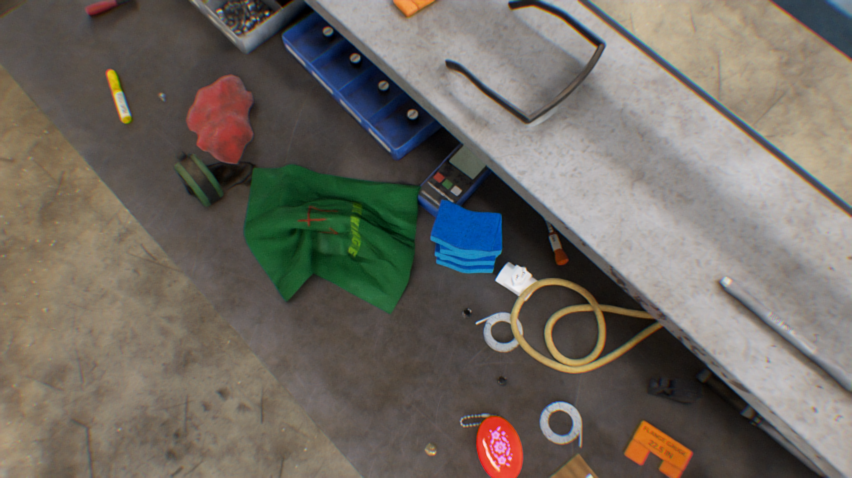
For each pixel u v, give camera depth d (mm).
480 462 1158
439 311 1249
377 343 1229
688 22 2514
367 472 1153
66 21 1472
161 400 2049
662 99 912
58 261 2201
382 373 1210
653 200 862
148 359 2091
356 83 1388
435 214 1293
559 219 855
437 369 1213
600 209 858
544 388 1201
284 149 1364
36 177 2304
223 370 2079
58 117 1390
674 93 915
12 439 2010
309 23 1438
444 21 956
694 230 848
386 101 1396
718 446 1166
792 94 2408
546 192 866
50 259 2204
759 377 785
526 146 888
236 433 2016
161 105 1399
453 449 1166
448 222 1163
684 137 892
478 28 952
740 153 884
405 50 940
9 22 1472
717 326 806
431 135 1373
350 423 1181
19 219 2252
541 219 1310
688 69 2444
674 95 914
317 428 2020
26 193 2284
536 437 1172
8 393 2057
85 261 2201
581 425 1166
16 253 2211
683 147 887
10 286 2173
